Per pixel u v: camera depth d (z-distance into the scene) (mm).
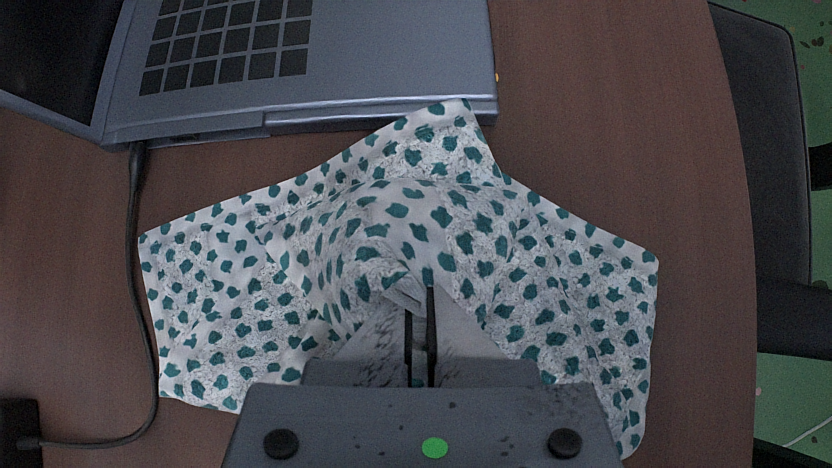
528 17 256
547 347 178
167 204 242
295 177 235
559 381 171
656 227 227
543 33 253
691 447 202
